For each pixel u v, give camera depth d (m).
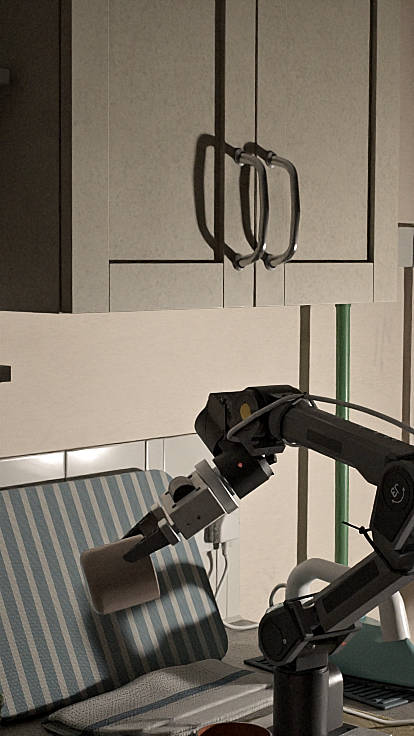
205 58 1.655
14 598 1.767
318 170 1.820
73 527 1.875
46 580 1.811
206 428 1.701
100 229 1.541
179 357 2.087
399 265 2.443
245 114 1.700
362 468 1.471
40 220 1.544
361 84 1.874
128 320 2.007
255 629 2.146
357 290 1.883
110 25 1.543
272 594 2.025
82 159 1.516
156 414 2.060
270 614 1.590
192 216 1.656
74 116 1.504
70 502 1.889
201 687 1.794
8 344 1.852
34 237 1.553
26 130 1.552
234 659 1.987
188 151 1.644
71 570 1.843
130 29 1.565
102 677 1.805
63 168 1.515
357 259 1.891
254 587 2.244
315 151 1.813
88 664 1.799
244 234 1.712
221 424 1.685
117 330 1.993
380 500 1.422
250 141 1.709
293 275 1.784
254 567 2.241
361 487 2.434
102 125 1.534
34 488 1.859
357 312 2.394
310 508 2.335
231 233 1.695
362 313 2.404
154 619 1.900
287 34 1.759
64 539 1.857
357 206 1.884
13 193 1.574
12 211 1.577
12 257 1.582
